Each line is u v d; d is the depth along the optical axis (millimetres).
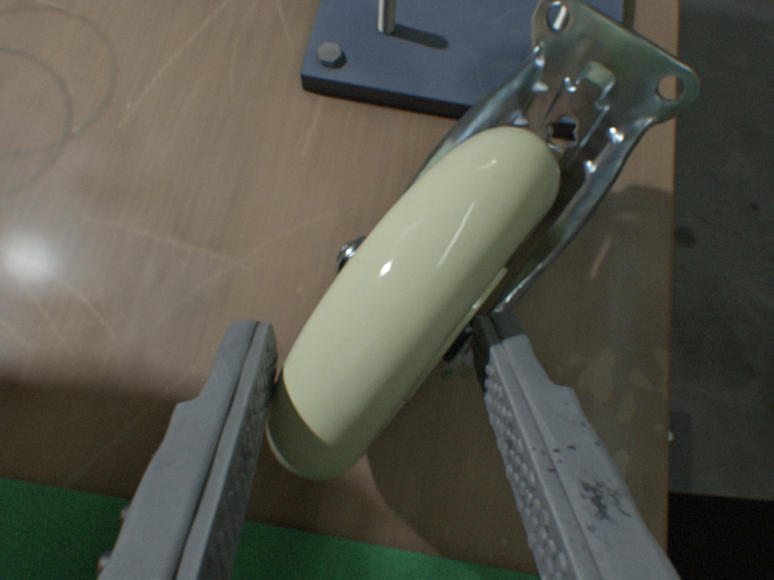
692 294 1225
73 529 209
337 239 254
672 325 1201
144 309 240
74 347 233
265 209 257
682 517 622
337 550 212
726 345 1194
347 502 221
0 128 262
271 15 290
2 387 227
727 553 539
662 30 300
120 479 219
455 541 218
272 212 256
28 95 268
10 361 230
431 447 229
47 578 204
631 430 235
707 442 1130
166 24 284
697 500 599
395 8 264
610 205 267
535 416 111
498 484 226
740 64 1421
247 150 265
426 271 120
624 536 86
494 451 230
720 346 1192
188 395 230
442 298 121
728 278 1241
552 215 263
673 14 304
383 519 219
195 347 236
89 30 281
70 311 238
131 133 265
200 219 253
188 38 282
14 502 211
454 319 126
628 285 255
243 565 209
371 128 273
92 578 205
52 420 224
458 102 266
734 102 1384
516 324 143
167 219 253
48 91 269
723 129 1359
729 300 1225
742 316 1215
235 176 261
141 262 246
